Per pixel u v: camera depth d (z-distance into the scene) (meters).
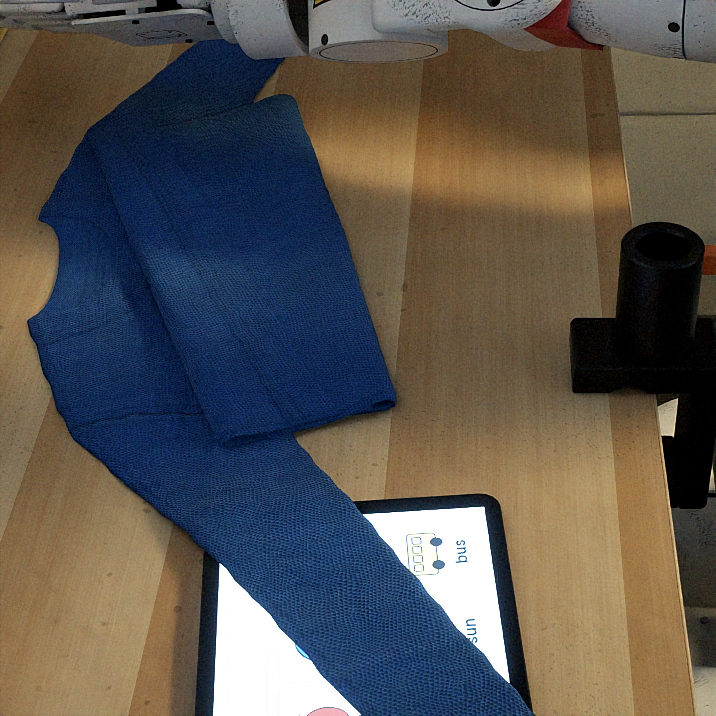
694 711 0.581
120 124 0.940
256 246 0.827
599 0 0.748
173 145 0.913
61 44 1.032
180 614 0.631
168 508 0.673
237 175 0.882
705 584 1.454
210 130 0.924
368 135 0.920
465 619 0.611
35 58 1.018
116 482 0.695
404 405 0.726
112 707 0.596
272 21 0.814
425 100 0.949
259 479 0.683
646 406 0.717
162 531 0.669
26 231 0.858
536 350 0.753
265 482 0.681
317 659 0.596
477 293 0.792
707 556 1.429
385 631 0.605
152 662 0.612
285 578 0.630
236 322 0.770
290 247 0.819
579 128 0.914
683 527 1.408
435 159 0.895
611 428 0.706
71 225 0.857
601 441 0.700
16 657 0.618
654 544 0.649
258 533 0.650
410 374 0.744
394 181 0.879
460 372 0.743
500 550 0.640
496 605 0.616
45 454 0.712
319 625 0.609
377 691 0.582
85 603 0.639
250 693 0.588
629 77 1.796
